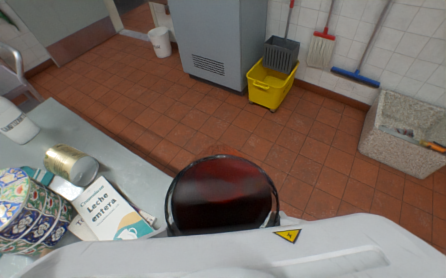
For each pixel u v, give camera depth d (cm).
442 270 6.9
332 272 8.0
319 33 153.5
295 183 146.1
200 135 175.4
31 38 233.7
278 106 179.7
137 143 173.5
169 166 159.0
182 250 10.6
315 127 175.0
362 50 148.8
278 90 160.6
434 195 133.3
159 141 173.6
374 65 151.2
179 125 183.0
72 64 260.0
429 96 143.0
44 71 255.3
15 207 33.4
